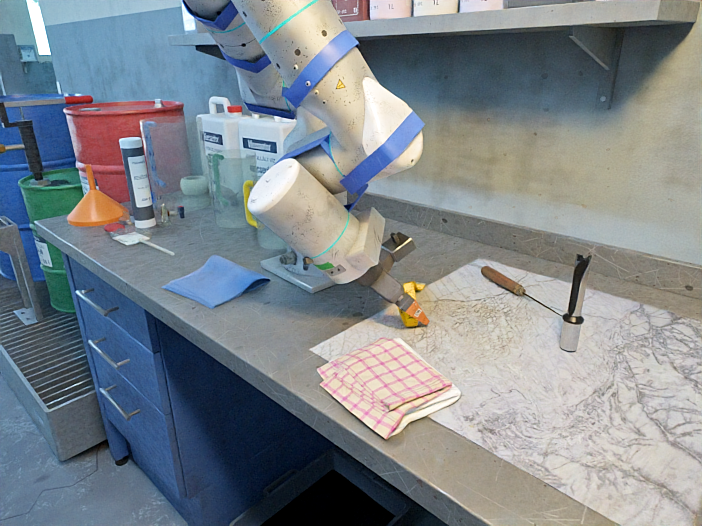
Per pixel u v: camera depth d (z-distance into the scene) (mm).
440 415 636
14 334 2109
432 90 1202
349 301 936
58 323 2181
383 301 933
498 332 820
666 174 911
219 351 816
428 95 1214
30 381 1821
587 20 735
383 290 783
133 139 1289
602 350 766
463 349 775
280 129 1392
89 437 1756
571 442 589
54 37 2808
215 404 1349
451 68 1151
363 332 828
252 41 790
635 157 938
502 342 791
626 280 995
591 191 1010
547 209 1085
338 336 818
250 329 848
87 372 1831
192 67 1912
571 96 987
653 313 869
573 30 770
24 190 2088
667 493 520
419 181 1305
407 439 600
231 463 1448
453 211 1247
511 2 838
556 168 1046
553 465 557
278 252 1176
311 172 734
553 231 1089
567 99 993
